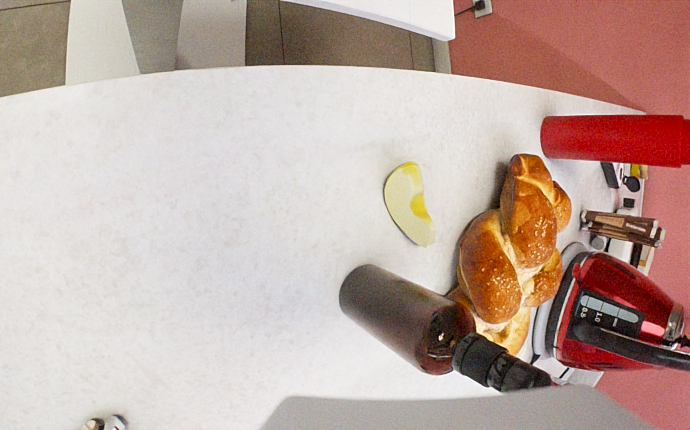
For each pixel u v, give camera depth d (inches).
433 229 8.95
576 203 17.45
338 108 8.10
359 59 46.70
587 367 14.59
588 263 15.48
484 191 11.81
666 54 24.39
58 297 5.22
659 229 14.27
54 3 24.48
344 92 8.11
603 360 13.57
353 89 8.24
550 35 35.93
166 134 6.08
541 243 9.75
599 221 16.60
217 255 7.05
